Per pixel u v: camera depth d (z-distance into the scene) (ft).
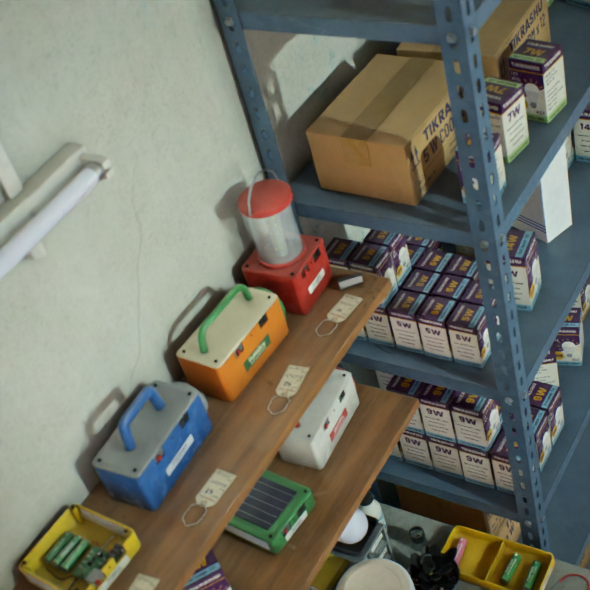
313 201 6.050
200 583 5.530
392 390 7.066
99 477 5.130
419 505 7.944
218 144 5.655
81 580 4.918
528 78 5.966
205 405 5.386
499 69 6.085
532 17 6.373
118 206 5.097
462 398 6.871
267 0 5.344
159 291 5.476
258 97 5.642
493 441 7.049
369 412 6.623
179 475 5.243
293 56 6.082
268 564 5.968
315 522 6.106
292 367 5.632
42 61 4.531
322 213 6.026
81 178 4.566
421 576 6.797
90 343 5.115
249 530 6.006
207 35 5.409
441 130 5.855
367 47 6.748
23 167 4.554
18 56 4.417
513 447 6.584
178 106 5.326
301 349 5.723
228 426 5.431
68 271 4.898
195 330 5.796
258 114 5.836
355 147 5.739
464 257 6.713
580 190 7.467
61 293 4.888
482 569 7.107
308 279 5.851
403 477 7.491
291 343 5.774
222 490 5.129
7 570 4.935
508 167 5.877
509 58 5.960
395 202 5.875
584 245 7.048
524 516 7.029
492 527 7.780
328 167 5.965
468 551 7.231
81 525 5.158
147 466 5.006
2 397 4.704
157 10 5.066
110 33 4.835
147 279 5.378
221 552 6.099
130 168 5.117
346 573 6.486
